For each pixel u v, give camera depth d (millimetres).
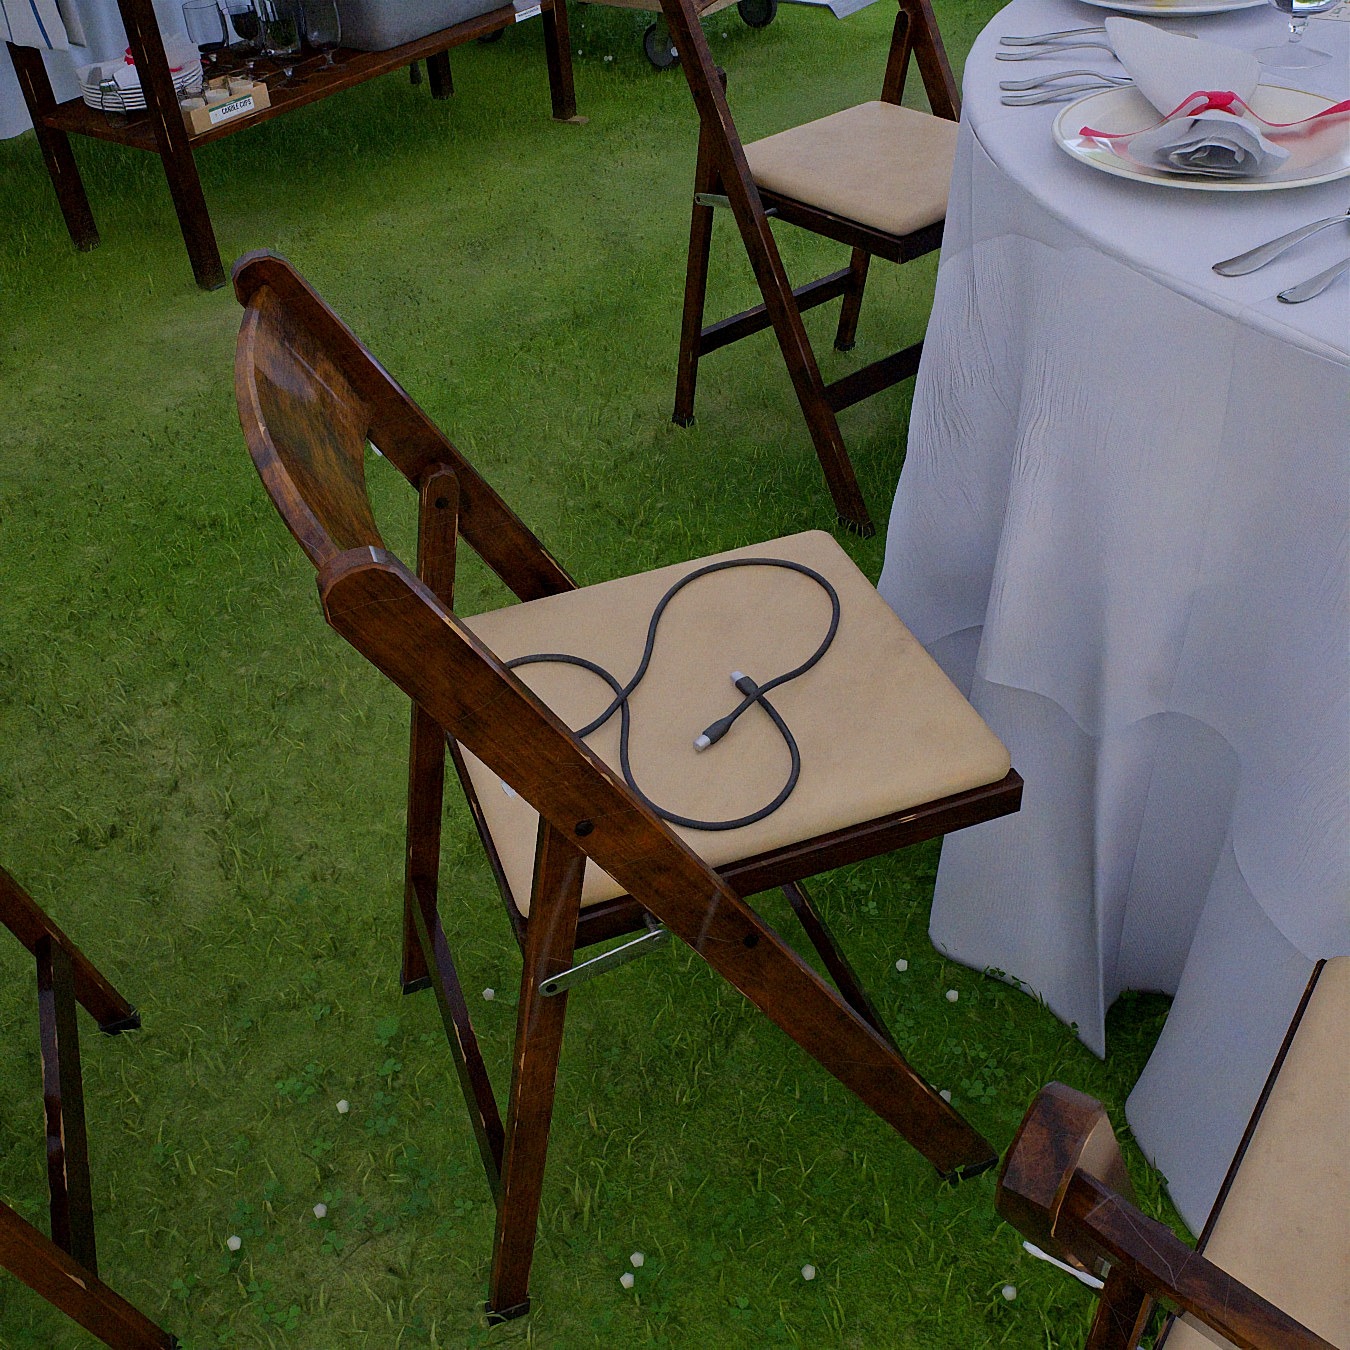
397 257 3023
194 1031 1468
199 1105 1397
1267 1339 403
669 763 1053
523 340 2674
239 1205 1287
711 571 1239
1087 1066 1370
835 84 3751
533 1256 1254
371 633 727
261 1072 1424
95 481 2363
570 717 1101
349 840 1671
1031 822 1315
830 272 2827
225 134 2839
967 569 1429
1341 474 905
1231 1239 744
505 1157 1089
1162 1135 1240
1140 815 1264
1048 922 1361
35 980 1534
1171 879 1312
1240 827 1075
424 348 2674
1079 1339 1154
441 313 2790
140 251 3142
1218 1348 700
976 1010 1429
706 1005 1449
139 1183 1334
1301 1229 744
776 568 1239
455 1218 1287
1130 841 1279
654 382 2512
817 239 2959
